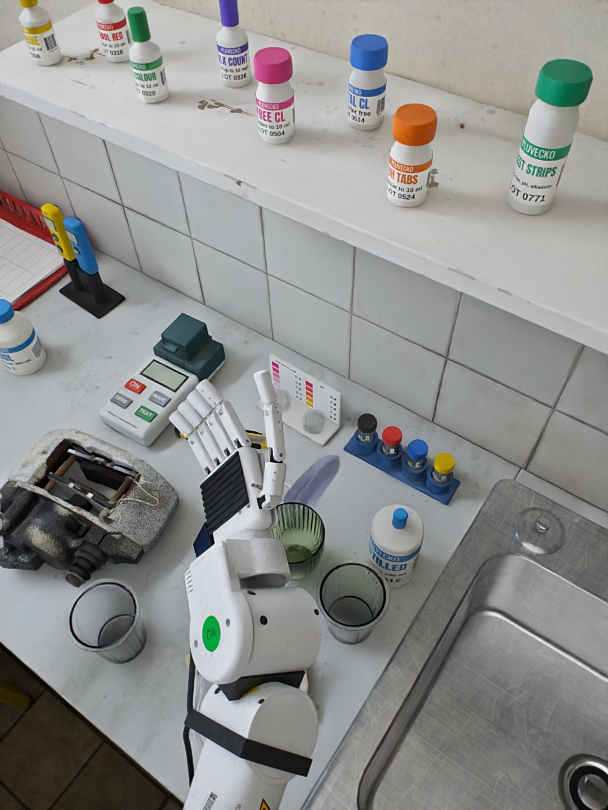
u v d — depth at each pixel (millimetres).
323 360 1063
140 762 741
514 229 505
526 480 941
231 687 564
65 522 842
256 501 637
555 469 908
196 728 579
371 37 548
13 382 1075
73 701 781
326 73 654
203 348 1044
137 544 848
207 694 603
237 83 637
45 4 882
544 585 887
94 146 1031
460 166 555
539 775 870
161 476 888
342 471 959
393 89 632
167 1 756
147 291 1193
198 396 701
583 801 848
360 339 967
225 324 1139
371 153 570
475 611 995
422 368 929
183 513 925
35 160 1168
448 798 857
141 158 980
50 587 866
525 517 897
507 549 878
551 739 895
